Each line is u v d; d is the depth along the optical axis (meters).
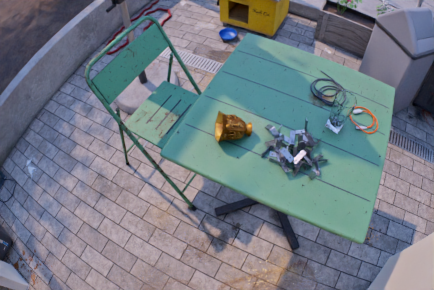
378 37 1.625
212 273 1.444
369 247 1.468
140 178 1.740
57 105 2.077
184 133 1.009
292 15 2.576
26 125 1.955
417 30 1.338
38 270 1.407
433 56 1.488
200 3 2.707
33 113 1.989
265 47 1.233
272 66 1.170
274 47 1.233
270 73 1.149
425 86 1.785
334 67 1.167
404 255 1.123
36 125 1.984
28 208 1.626
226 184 0.910
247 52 1.217
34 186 1.712
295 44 2.343
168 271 1.451
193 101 1.451
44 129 1.959
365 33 2.081
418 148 1.790
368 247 1.469
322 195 0.877
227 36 2.398
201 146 0.980
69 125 1.967
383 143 0.968
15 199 1.656
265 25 2.276
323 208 0.855
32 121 2.007
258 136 0.995
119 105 1.998
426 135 1.848
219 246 1.520
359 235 0.802
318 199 0.871
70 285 1.380
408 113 1.955
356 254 1.455
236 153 0.963
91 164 1.796
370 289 1.205
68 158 1.823
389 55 1.598
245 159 0.951
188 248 1.517
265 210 1.619
